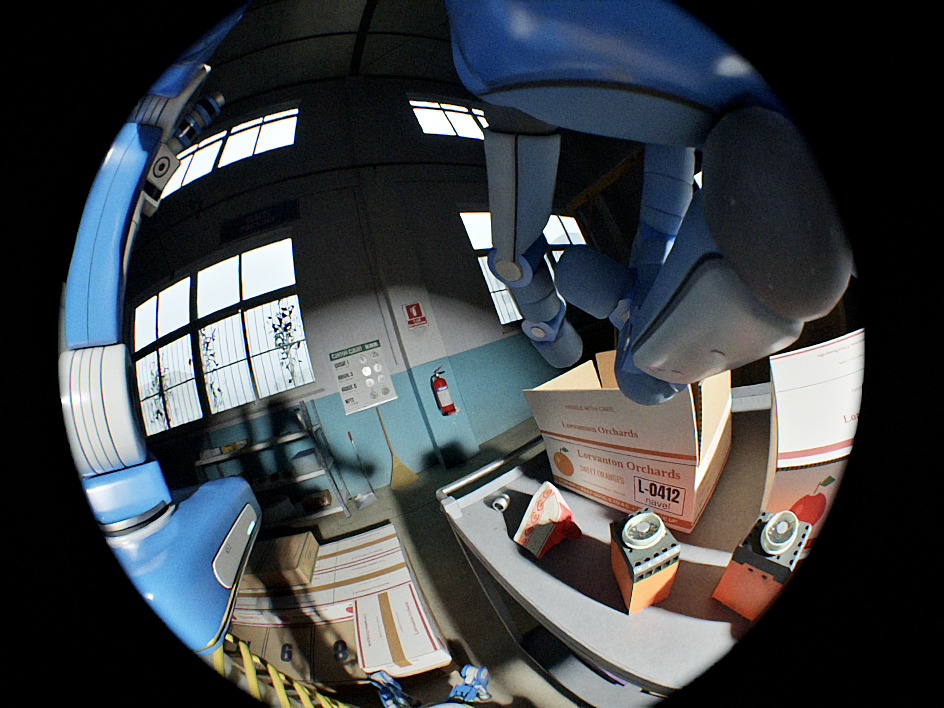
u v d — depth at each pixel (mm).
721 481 181
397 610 570
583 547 236
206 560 55
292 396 2397
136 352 1310
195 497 120
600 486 308
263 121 2471
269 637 289
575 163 5372
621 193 5853
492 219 68
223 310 2143
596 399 276
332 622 532
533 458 530
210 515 99
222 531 98
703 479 163
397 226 2835
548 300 89
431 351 2741
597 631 100
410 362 2631
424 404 2609
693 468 161
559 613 146
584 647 80
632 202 5659
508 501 402
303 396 2348
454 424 2695
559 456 398
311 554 903
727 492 156
